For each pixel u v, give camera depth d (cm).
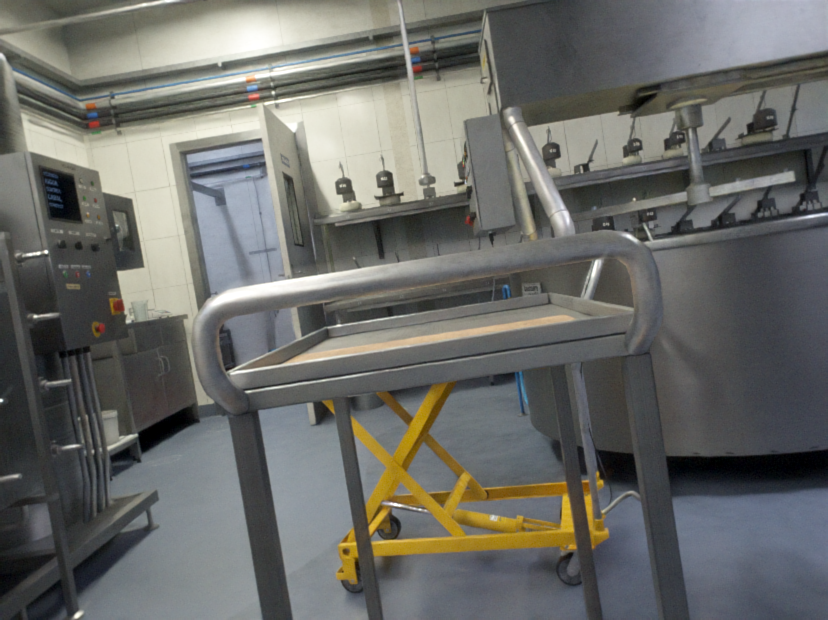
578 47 274.0
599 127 534.0
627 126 533.0
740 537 196.8
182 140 549.2
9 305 218.2
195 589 220.8
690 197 298.3
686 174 529.6
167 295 556.8
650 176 534.4
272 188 451.7
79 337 255.3
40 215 243.7
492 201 279.4
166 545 267.5
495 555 209.9
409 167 542.2
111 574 246.2
